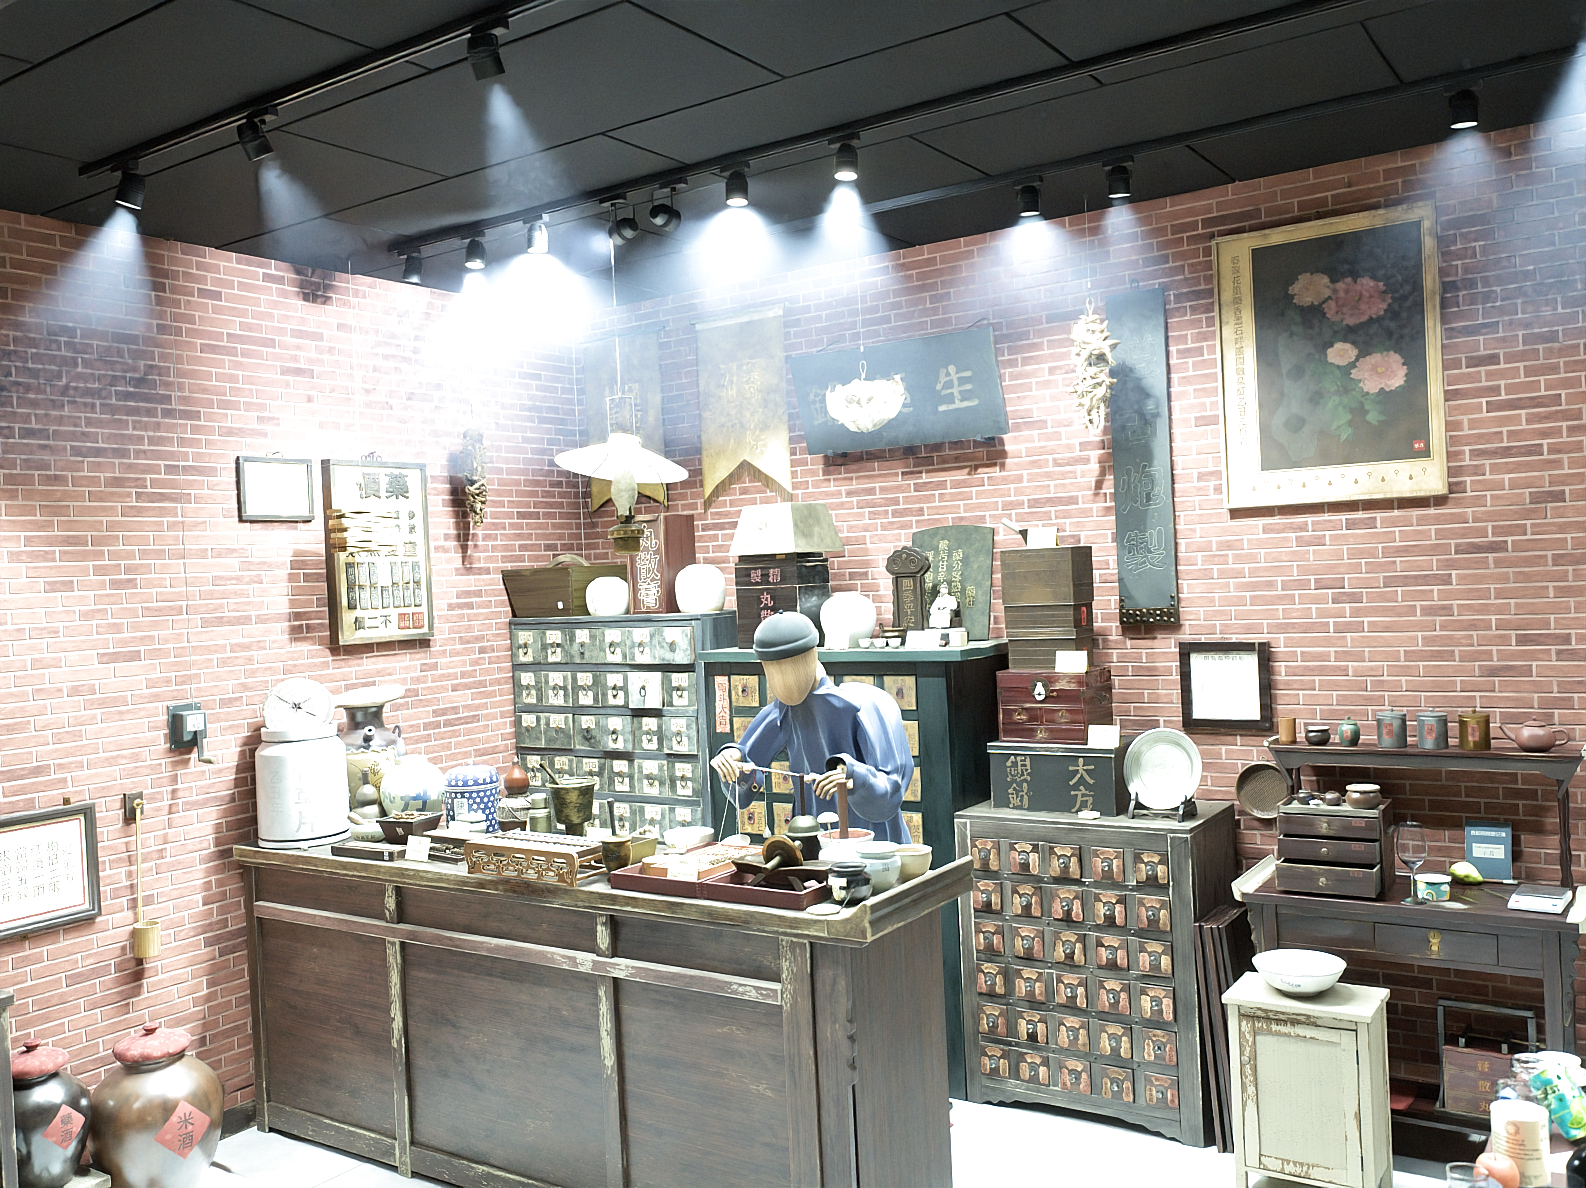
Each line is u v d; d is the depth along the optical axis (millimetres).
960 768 4681
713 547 5780
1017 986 4503
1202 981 4148
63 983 4197
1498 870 4102
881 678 4759
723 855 3832
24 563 4142
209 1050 4590
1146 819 4339
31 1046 3935
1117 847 4295
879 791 3955
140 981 4401
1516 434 4066
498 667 5742
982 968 4574
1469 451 4140
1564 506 4003
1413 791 4264
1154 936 4238
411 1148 4233
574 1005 3841
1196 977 4171
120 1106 4017
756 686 5059
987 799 4846
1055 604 4567
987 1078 4584
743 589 5174
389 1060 4304
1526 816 4089
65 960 4202
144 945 4337
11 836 4074
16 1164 3679
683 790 5276
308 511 4974
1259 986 3932
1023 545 4977
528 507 5920
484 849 3967
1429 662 4226
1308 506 4410
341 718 5077
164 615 4509
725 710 5149
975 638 4986
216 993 4619
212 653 4649
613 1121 3747
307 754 4556
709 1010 3567
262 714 4801
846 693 4102
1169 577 4651
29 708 4138
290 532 4924
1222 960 4120
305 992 4534
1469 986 4195
